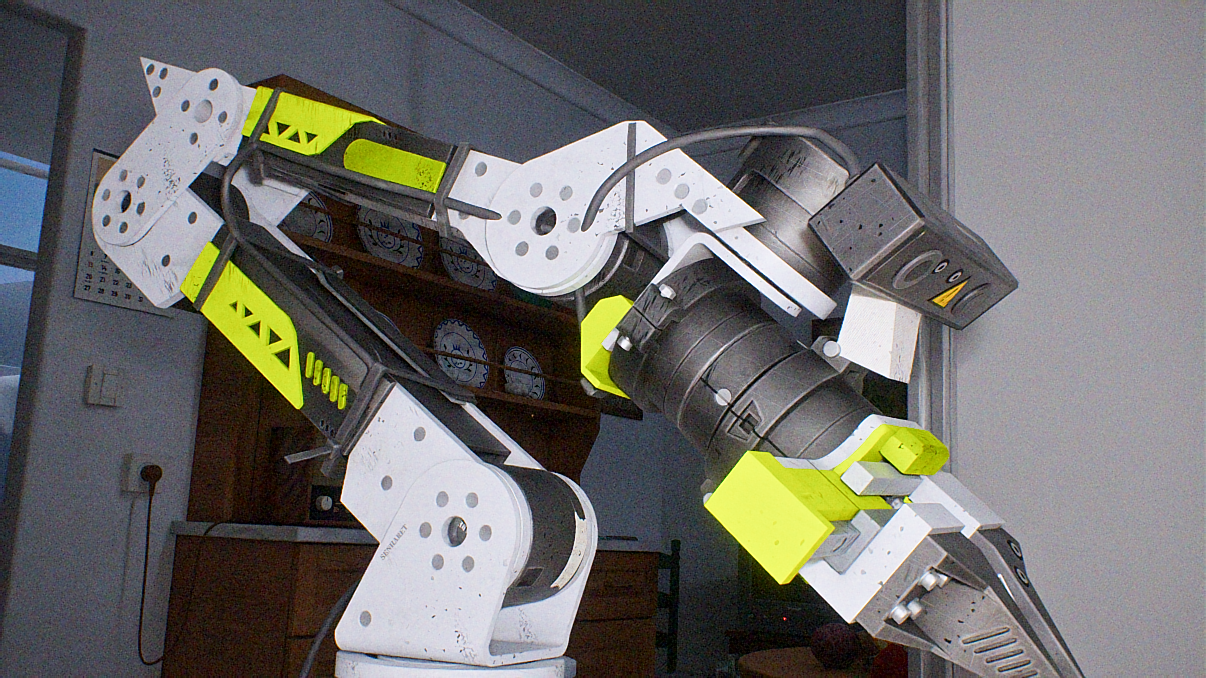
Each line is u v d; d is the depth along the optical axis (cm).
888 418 38.4
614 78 395.1
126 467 249.1
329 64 307.5
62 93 252.1
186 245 53.7
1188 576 101.4
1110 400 107.8
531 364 365.4
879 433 36.8
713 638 405.5
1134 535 104.6
